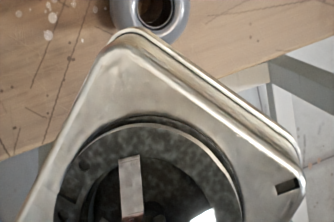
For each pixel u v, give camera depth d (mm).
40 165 800
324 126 1323
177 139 87
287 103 1059
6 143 266
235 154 92
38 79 263
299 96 924
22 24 256
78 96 94
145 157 88
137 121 93
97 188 97
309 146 1325
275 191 93
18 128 266
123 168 87
